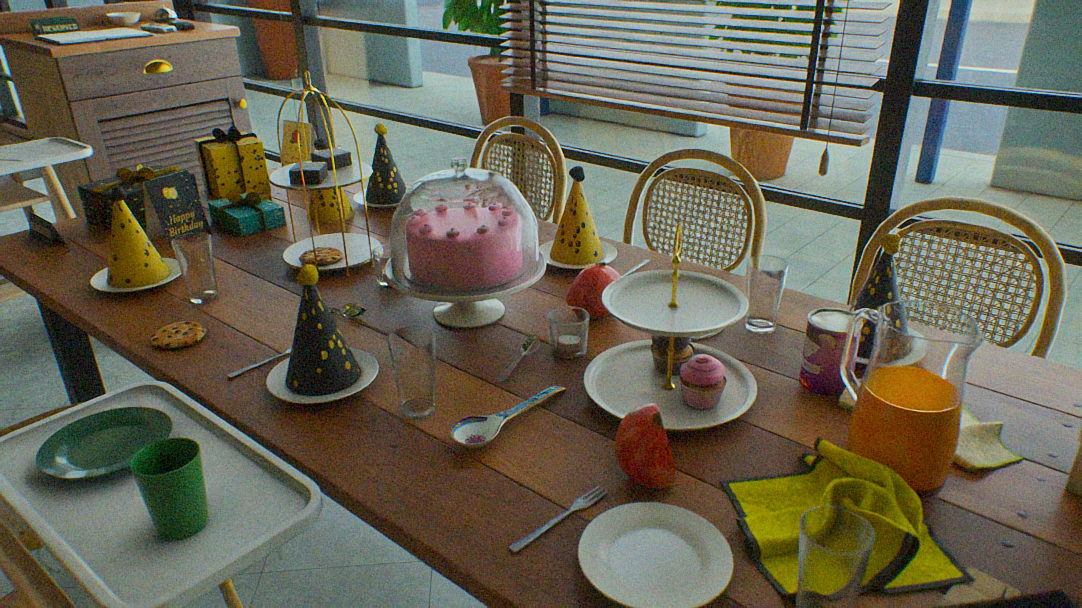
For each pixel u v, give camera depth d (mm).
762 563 876
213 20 7440
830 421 1118
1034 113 4135
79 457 1088
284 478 1046
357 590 1854
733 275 1568
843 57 1761
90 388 1828
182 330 1369
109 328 1412
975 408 1143
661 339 1202
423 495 991
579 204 1579
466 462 1049
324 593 1848
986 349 1292
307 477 1031
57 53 2574
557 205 2231
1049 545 900
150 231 1777
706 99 2013
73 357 1781
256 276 1610
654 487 971
